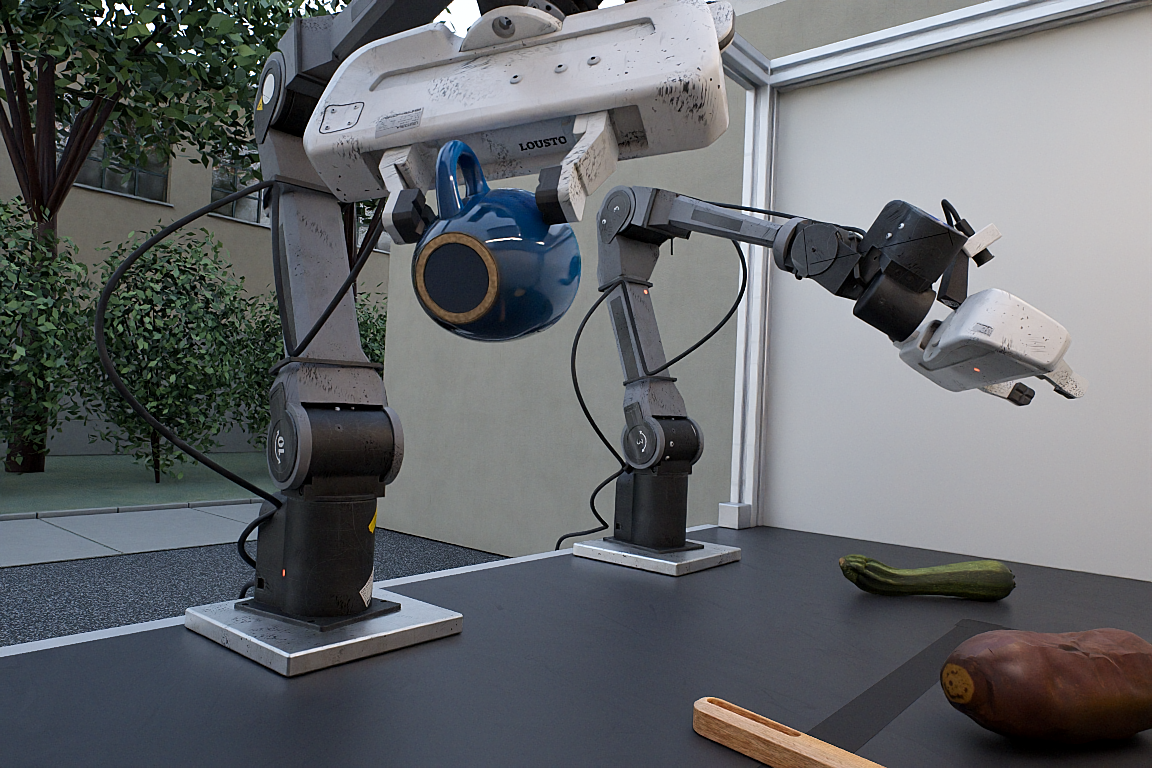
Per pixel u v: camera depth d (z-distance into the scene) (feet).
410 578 2.520
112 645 1.712
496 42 1.211
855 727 1.447
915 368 2.637
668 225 2.992
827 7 11.631
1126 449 3.057
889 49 3.607
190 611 1.845
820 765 1.201
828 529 3.804
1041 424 3.248
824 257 2.454
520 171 1.171
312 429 1.776
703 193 12.850
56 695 1.426
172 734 1.288
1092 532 3.114
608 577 2.626
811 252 2.488
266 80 2.018
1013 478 3.303
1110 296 3.118
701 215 2.852
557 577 2.590
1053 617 2.358
